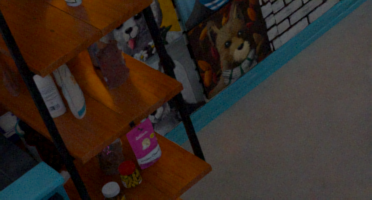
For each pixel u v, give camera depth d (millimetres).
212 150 4749
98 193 3335
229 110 4972
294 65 5128
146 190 3275
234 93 4983
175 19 4518
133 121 2974
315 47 5206
